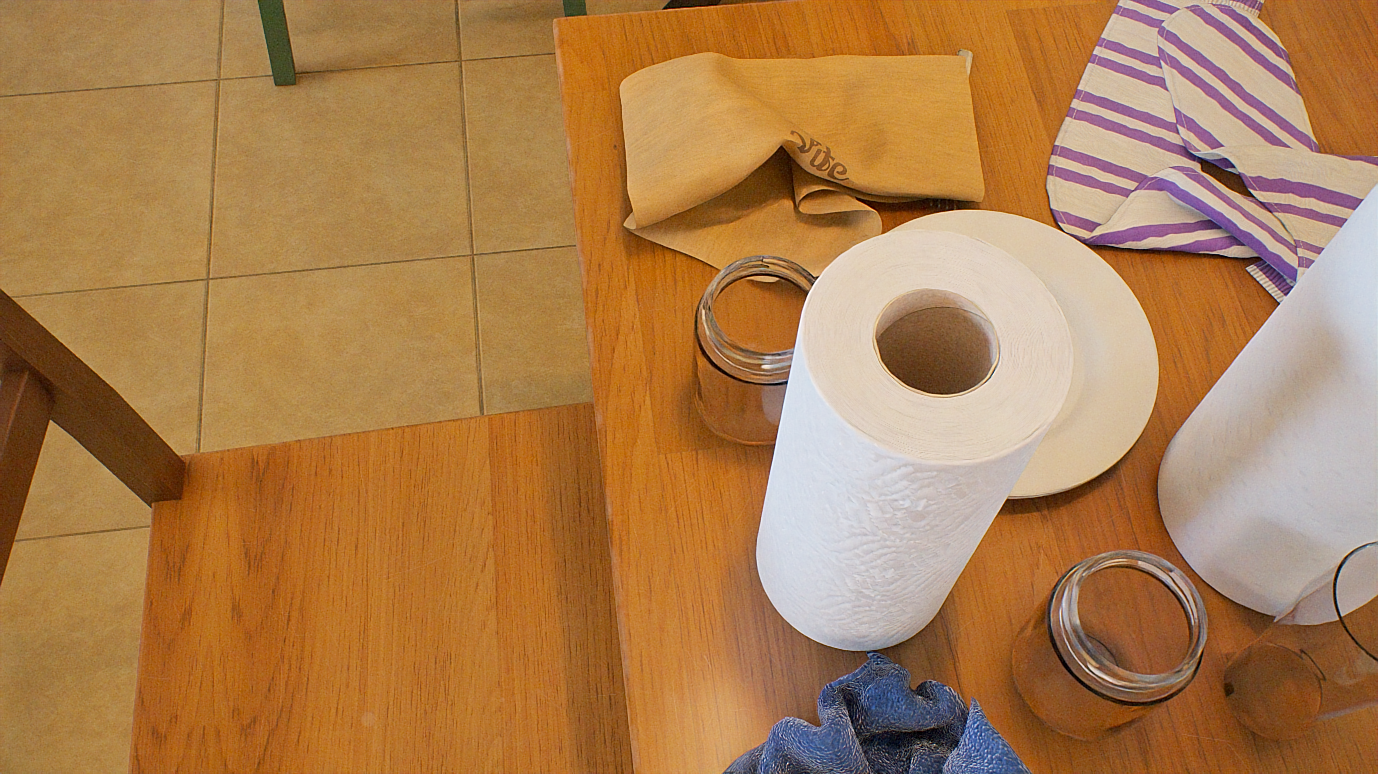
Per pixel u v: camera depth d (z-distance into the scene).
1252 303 0.780
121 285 1.628
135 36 1.827
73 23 1.835
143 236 1.665
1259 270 0.789
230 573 0.973
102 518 1.477
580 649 0.954
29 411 0.817
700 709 0.651
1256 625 0.682
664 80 0.818
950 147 0.806
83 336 1.591
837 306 0.500
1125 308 0.753
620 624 0.672
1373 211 0.508
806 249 0.783
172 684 0.932
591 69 0.853
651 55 0.860
